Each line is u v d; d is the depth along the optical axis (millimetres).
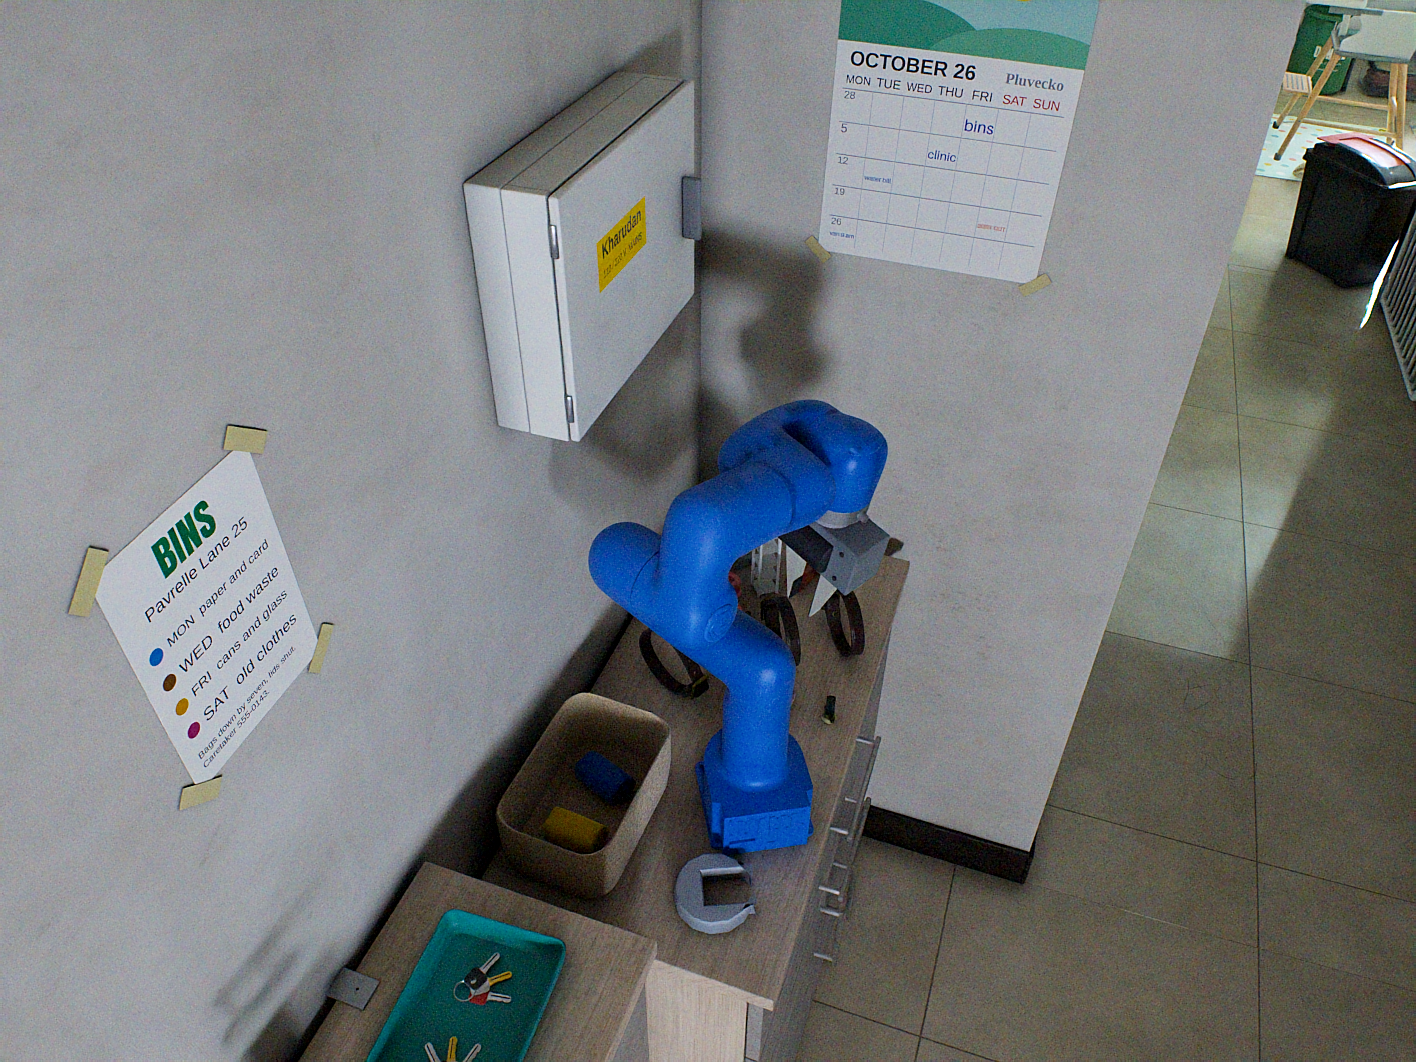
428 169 867
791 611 1469
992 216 1391
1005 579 1739
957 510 1690
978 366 1527
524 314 979
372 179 801
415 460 945
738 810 1250
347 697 926
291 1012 949
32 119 524
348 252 793
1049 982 2018
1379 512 3113
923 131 1357
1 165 514
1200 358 3791
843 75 1349
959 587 1783
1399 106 4982
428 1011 987
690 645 1009
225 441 711
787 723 1237
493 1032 972
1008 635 1808
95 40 547
